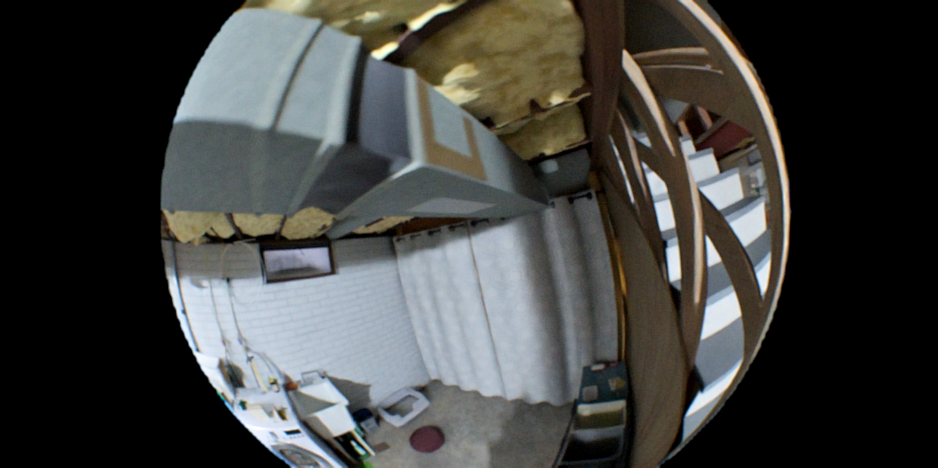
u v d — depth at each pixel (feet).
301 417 1.463
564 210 4.660
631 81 1.251
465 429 3.936
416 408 4.690
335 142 0.507
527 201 2.714
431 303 7.102
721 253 0.682
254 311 2.748
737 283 0.414
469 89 1.309
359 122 0.650
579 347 4.229
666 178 1.188
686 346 0.852
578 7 0.656
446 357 6.733
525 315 5.197
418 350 7.389
